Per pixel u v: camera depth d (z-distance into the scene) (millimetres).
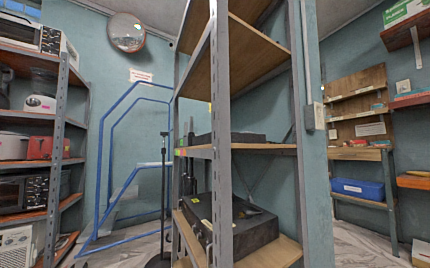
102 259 1032
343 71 1564
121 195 1042
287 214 538
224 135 309
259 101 689
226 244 290
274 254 432
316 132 591
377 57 1334
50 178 884
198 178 1936
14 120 1028
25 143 949
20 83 1155
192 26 709
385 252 1058
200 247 469
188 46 844
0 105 866
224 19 335
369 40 1385
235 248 401
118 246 1171
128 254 1078
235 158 859
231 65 554
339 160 1577
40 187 896
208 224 461
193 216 553
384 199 1177
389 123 1249
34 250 850
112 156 1444
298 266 495
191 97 877
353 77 1477
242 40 429
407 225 1158
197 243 489
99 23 1471
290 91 527
